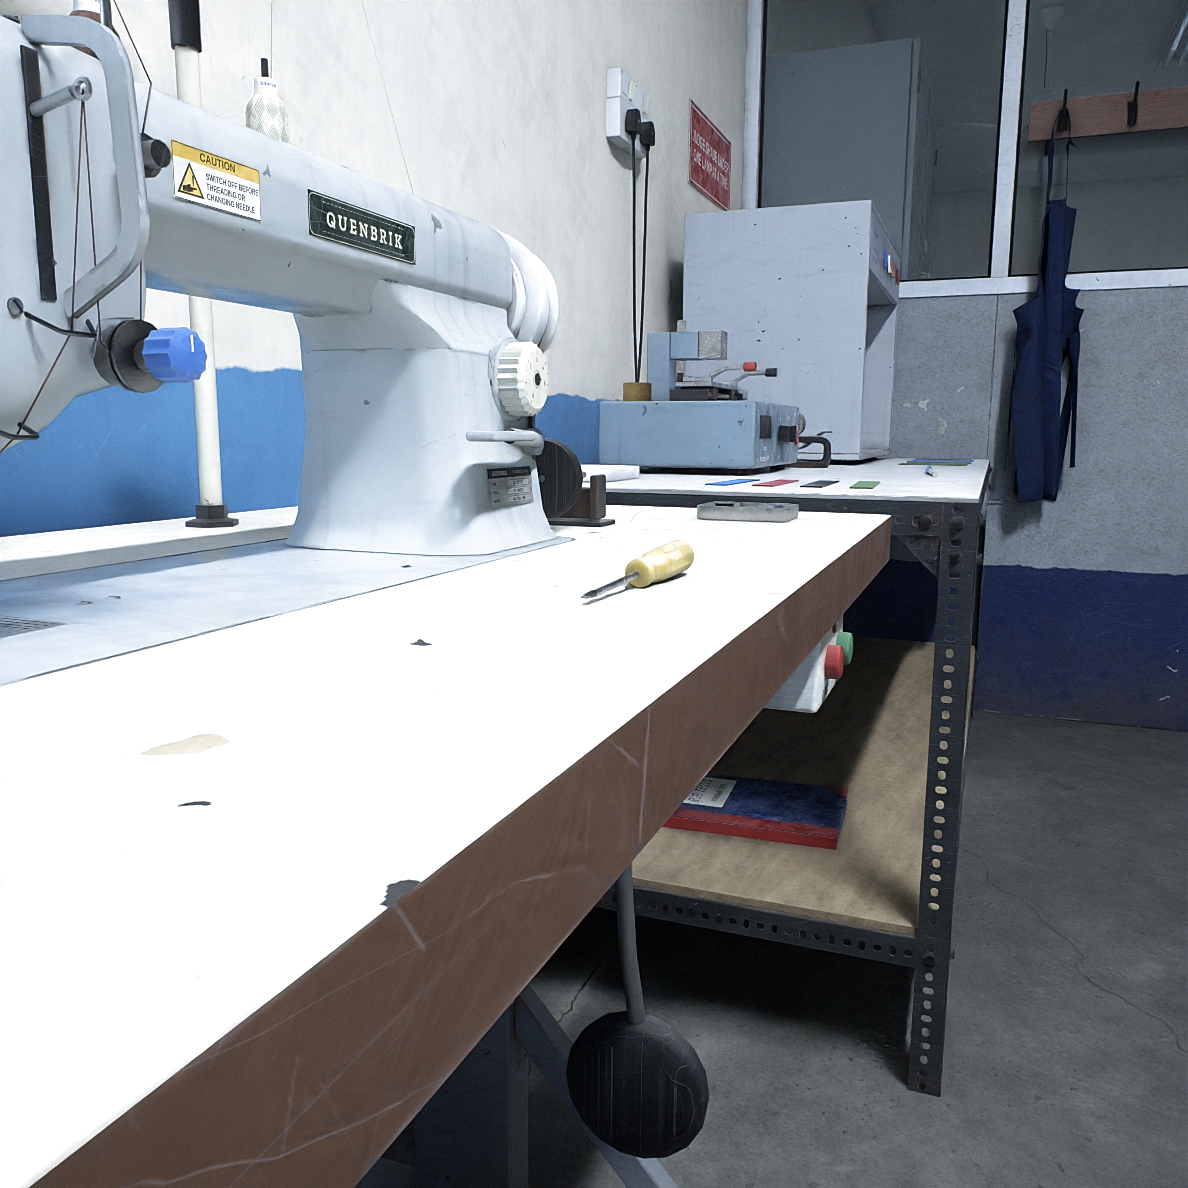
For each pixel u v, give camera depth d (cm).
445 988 17.5
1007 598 296.2
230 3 104.8
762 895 134.5
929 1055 127.1
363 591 46.0
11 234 33.8
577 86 188.2
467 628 37.5
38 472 87.3
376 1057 15.5
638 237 224.3
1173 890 185.7
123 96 33.6
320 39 118.6
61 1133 10.5
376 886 16.3
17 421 35.0
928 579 303.7
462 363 59.7
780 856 146.9
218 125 42.9
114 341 36.4
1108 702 290.2
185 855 17.4
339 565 54.8
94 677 29.8
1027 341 274.2
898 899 133.5
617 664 31.9
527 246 173.0
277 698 27.6
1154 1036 140.6
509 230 166.4
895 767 186.2
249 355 110.8
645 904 139.2
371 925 15.2
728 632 37.1
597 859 24.2
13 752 22.9
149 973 13.6
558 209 183.8
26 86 33.9
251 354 111.1
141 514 98.2
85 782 21.0
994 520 294.4
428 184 142.5
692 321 234.4
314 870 16.9
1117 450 280.0
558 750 23.3
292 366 117.7
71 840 18.0
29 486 86.6
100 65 37.8
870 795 171.8
